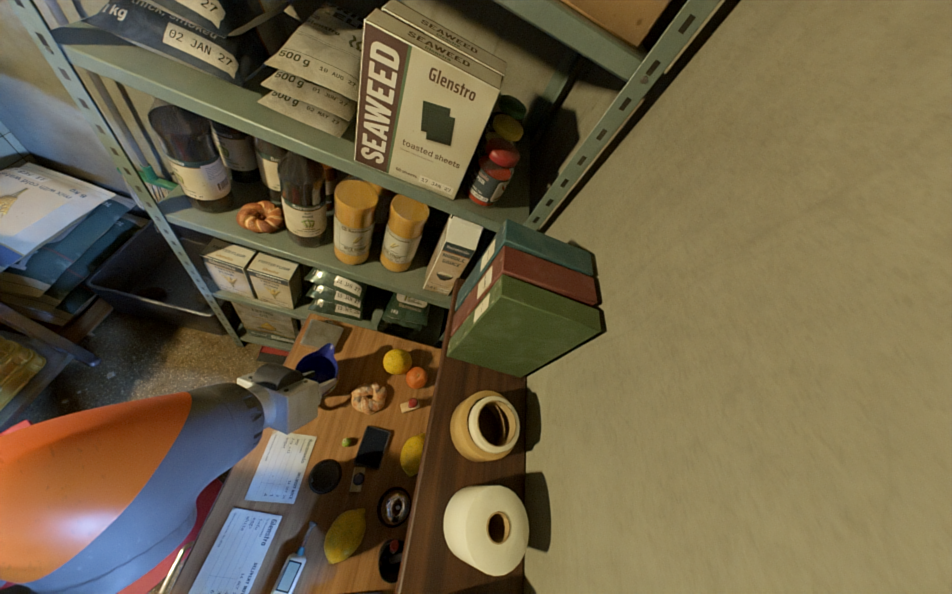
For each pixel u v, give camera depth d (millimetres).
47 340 1037
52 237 1106
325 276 1032
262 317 1264
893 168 200
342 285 1045
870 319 189
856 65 237
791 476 201
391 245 851
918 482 157
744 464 226
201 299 1458
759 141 291
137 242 1325
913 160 193
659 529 268
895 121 206
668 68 457
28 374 1047
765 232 261
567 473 395
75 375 1221
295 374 433
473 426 418
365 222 770
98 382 1236
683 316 309
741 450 230
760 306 248
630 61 413
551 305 384
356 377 875
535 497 441
